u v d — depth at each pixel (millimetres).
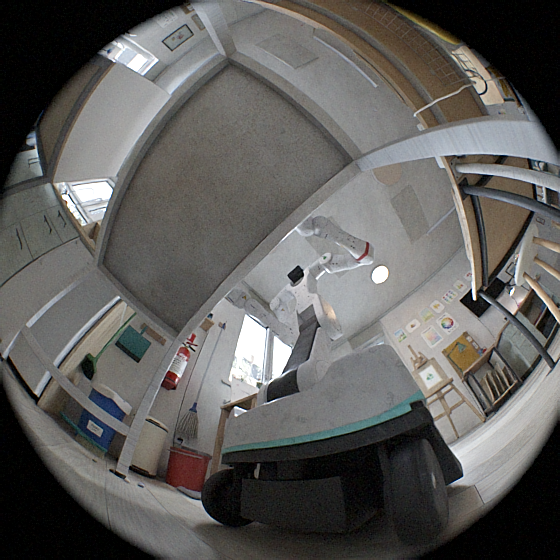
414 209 2478
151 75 834
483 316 1750
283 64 1273
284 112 384
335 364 295
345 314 3596
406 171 2182
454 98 202
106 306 622
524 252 247
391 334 3145
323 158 467
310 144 443
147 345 1082
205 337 1730
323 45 967
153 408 845
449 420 1228
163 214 528
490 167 218
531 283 238
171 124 361
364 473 178
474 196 401
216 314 2097
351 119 1817
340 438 181
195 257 621
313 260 2992
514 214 409
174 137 391
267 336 2888
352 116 1787
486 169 238
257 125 405
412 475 81
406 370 232
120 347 887
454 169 383
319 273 1108
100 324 586
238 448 252
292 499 150
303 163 476
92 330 518
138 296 701
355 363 278
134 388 824
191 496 301
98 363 684
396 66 194
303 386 348
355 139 1992
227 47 168
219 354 1733
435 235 2728
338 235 831
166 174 456
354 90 1514
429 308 2792
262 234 590
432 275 3136
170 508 128
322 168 484
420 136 162
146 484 228
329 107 1730
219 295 656
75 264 507
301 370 385
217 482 229
